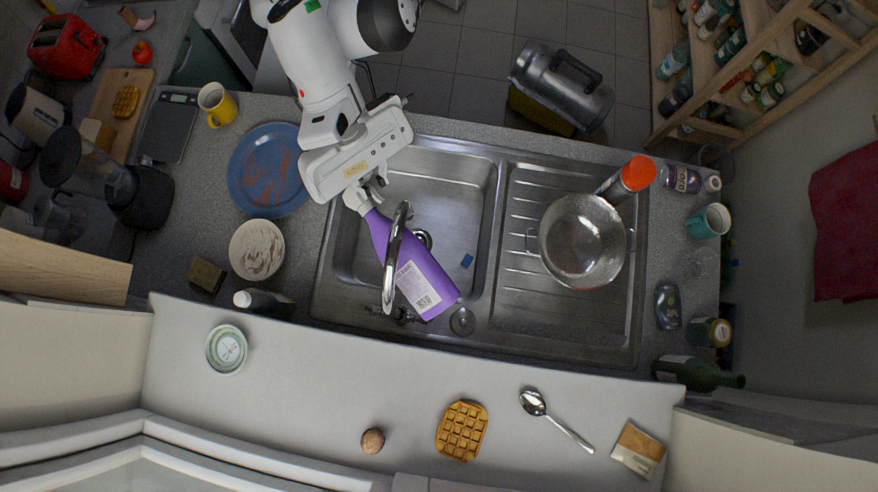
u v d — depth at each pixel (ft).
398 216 2.249
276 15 1.602
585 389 2.468
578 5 7.279
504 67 7.002
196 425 2.415
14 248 1.494
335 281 3.310
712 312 3.263
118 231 3.395
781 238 4.764
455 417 2.373
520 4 7.267
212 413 2.432
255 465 2.225
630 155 3.527
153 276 3.319
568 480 2.363
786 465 1.378
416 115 3.591
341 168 2.093
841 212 3.474
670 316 3.139
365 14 1.727
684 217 3.421
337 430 2.423
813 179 3.976
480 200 4.024
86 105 3.655
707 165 6.680
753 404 3.136
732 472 1.735
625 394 2.459
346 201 2.457
